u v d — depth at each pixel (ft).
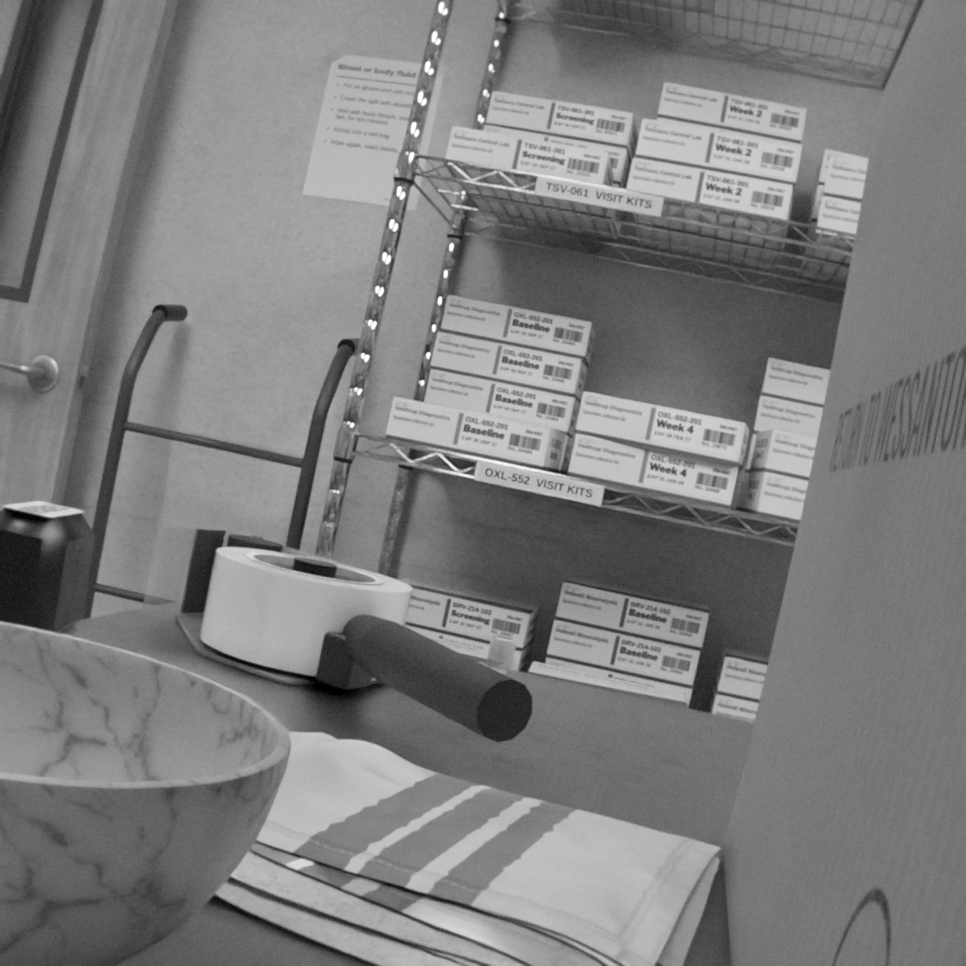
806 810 0.926
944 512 0.686
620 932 1.133
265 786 0.808
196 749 1.008
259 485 7.663
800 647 1.235
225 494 7.697
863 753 0.758
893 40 7.097
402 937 1.064
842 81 7.144
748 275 7.221
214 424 7.716
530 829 1.392
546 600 7.378
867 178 1.520
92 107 7.267
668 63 7.310
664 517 5.805
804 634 1.226
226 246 7.724
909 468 0.830
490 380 6.777
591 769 1.937
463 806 1.434
